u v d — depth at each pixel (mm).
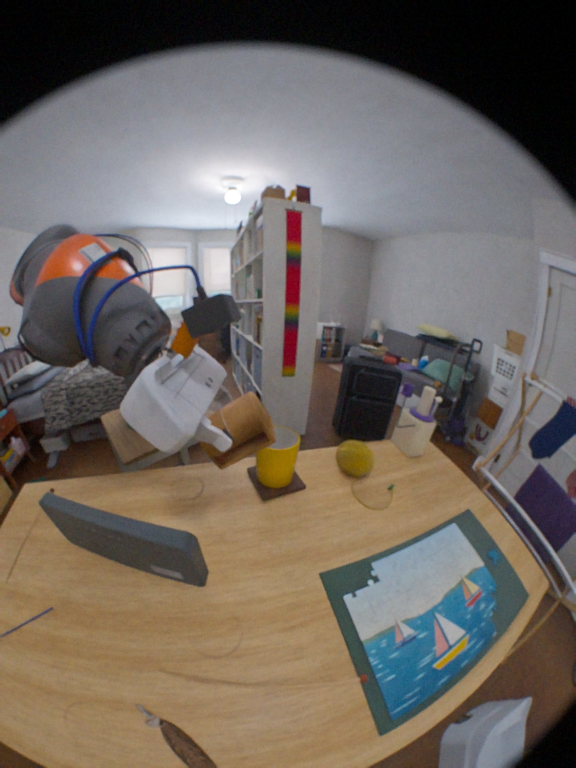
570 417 181
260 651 220
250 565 324
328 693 165
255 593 288
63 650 176
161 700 156
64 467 1621
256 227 1199
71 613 227
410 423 503
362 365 1529
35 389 1521
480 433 1644
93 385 1581
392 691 144
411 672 157
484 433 1589
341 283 3423
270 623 251
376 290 3349
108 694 146
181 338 225
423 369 2296
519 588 182
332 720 134
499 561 244
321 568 315
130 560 286
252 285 1497
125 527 239
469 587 229
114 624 231
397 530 357
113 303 177
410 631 206
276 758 98
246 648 223
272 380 1624
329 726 127
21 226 860
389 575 284
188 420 201
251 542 358
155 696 159
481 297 1455
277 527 381
